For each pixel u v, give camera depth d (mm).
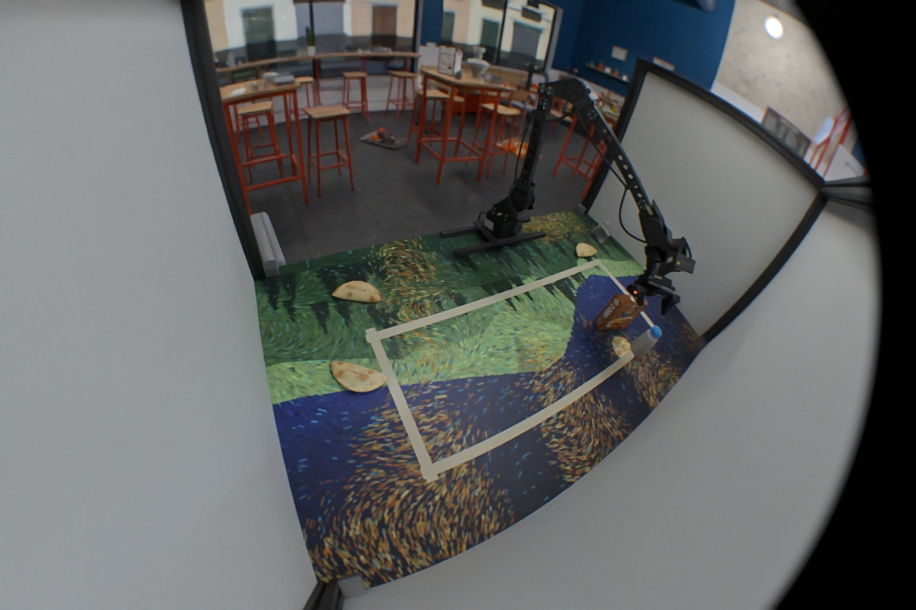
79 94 110
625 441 486
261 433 438
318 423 593
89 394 103
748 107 1369
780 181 251
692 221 640
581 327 735
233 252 616
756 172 333
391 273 877
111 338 135
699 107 460
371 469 529
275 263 857
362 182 2818
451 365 679
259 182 2872
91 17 100
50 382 80
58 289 97
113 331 139
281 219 2422
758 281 390
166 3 245
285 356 699
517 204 827
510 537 367
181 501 147
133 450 122
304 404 621
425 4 3279
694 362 581
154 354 184
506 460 522
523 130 4130
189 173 361
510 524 432
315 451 553
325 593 301
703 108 446
